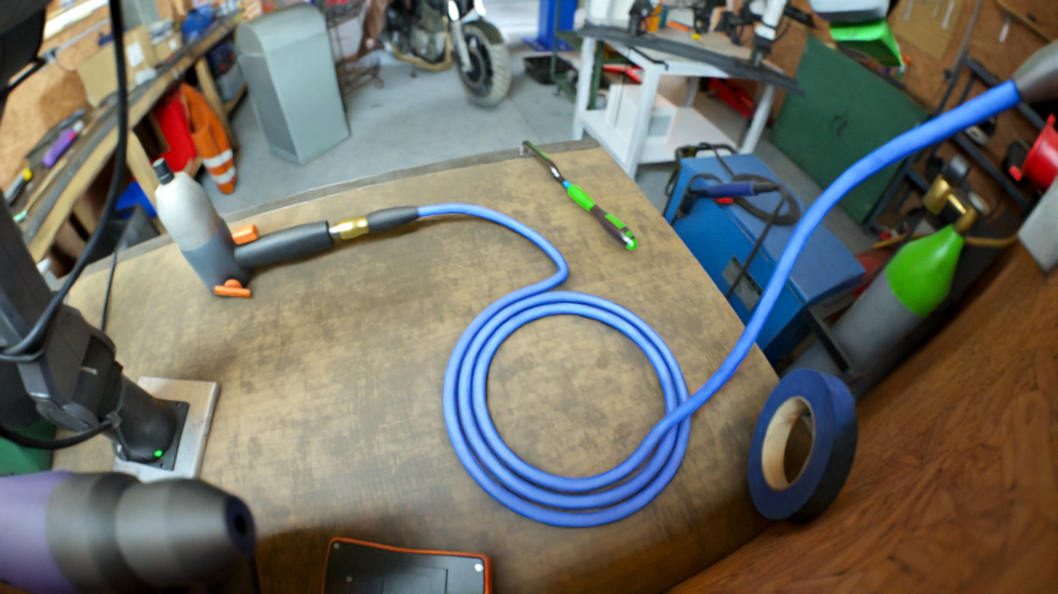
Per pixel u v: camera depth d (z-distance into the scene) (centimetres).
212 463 29.2
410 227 50.1
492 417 34.7
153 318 39.0
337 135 223.8
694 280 45.9
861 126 176.0
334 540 24.6
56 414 15.9
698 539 27.6
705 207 96.9
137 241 122.4
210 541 8.6
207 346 37.3
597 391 36.6
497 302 41.5
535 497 29.3
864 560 10.3
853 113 178.4
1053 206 14.3
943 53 120.5
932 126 12.1
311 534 26.7
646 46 138.6
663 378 36.5
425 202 53.4
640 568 26.3
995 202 117.7
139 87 110.7
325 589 22.0
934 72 133.1
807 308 75.6
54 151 72.4
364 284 43.9
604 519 28.1
